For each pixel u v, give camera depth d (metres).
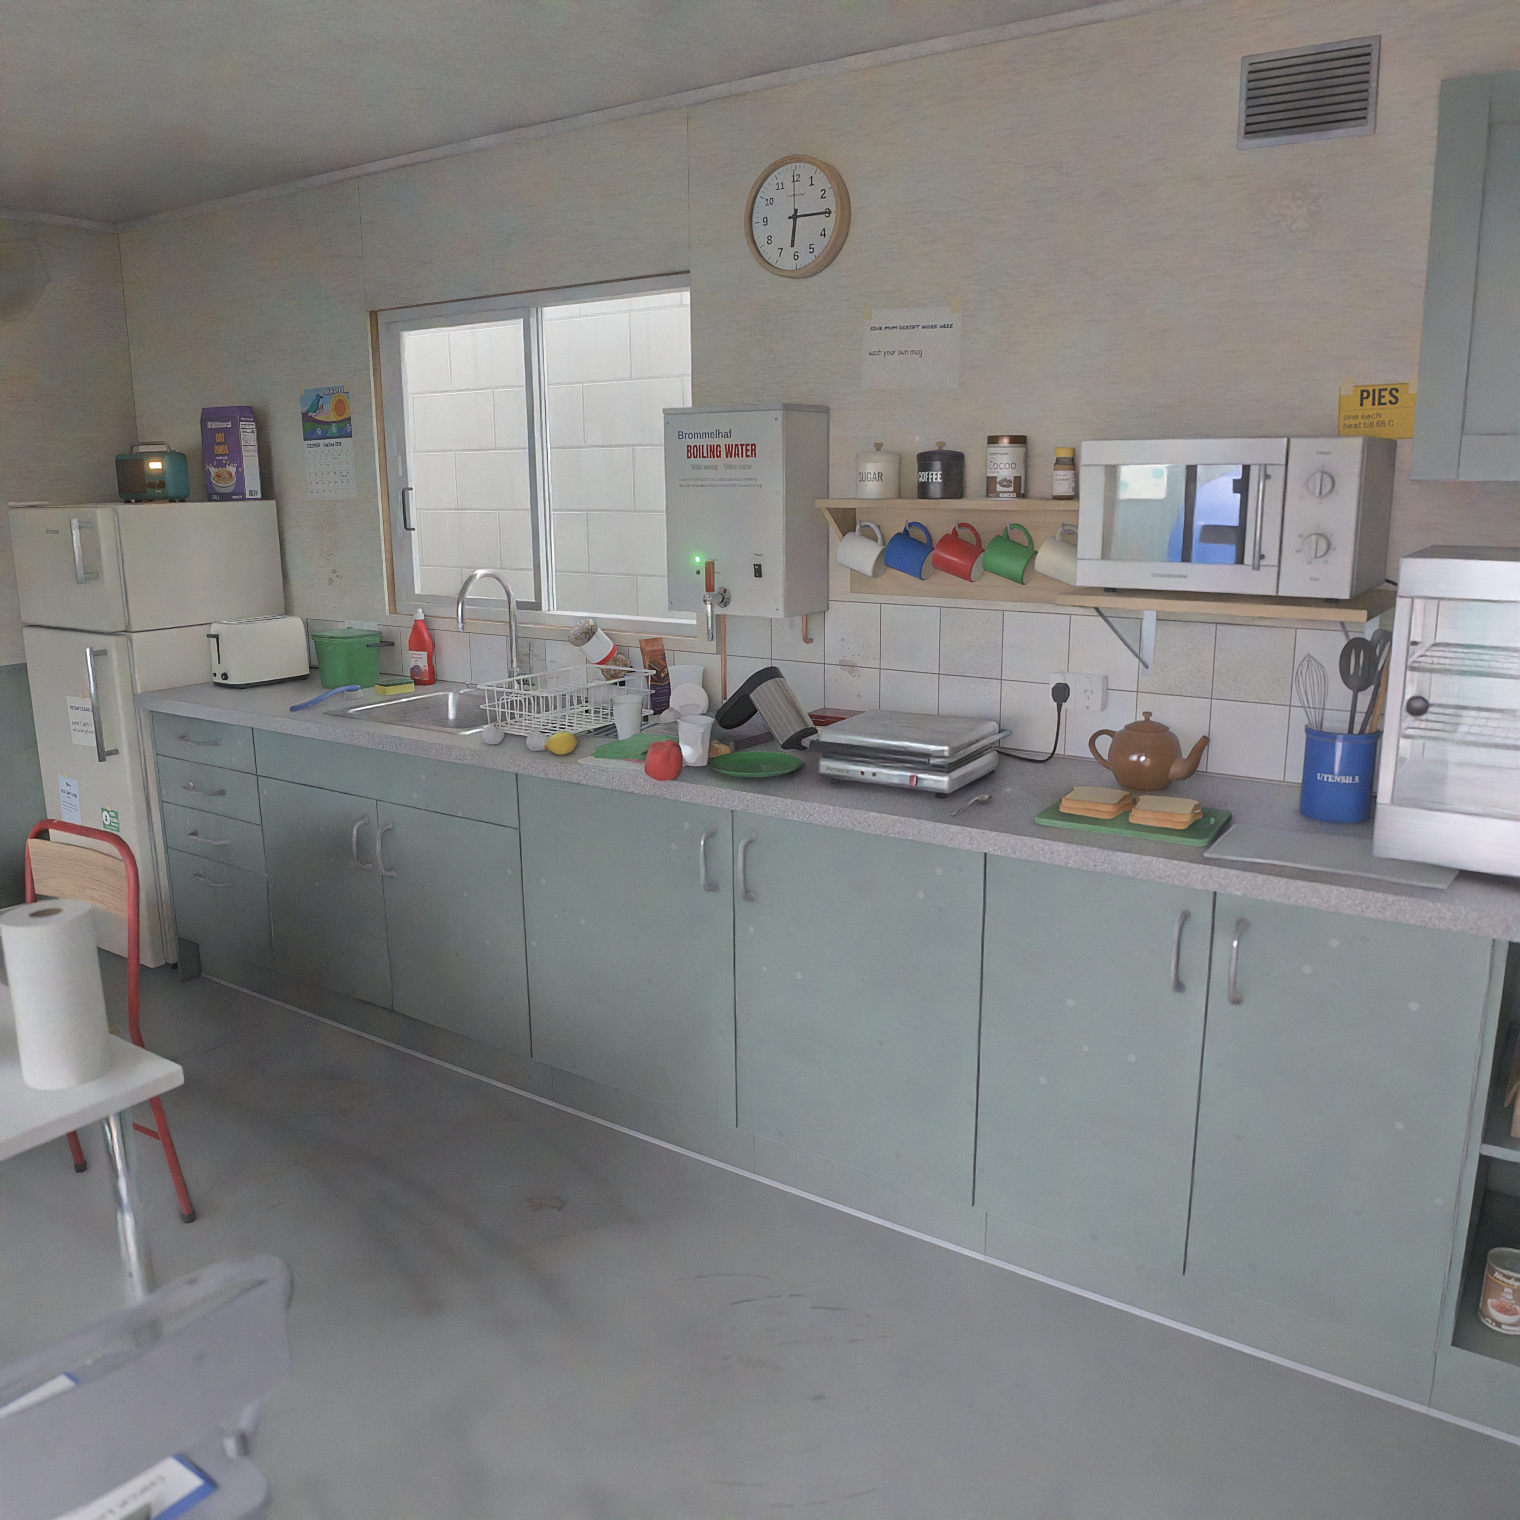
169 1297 1.153
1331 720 2.293
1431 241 1.920
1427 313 1.942
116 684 3.713
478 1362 2.213
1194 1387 2.129
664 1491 1.923
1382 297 2.243
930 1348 2.241
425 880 3.142
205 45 2.564
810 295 2.890
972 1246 2.503
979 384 2.703
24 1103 1.630
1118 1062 2.182
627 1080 2.871
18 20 2.379
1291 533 2.048
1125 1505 1.882
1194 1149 2.139
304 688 3.739
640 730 2.960
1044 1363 2.197
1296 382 2.351
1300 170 2.277
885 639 2.947
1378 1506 1.864
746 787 2.514
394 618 3.901
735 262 2.985
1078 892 2.166
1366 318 2.264
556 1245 2.556
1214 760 2.570
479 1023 3.128
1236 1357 2.200
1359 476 1.976
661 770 2.547
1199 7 2.318
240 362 4.101
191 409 4.299
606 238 3.182
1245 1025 2.043
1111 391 2.548
